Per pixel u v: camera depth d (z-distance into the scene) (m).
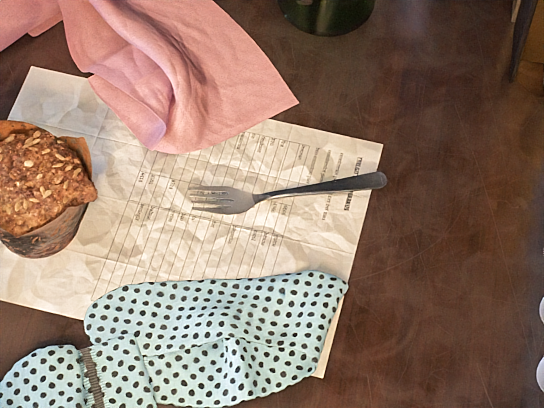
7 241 0.907
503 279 0.962
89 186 0.917
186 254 0.966
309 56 1.070
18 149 0.921
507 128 1.035
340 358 0.924
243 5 1.098
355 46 1.077
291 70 1.062
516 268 0.967
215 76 1.052
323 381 0.914
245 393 0.895
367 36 1.083
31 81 1.049
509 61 1.072
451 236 0.980
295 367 0.916
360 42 1.079
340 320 0.940
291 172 1.008
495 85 1.058
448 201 0.997
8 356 0.919
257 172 1.007
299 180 1.004
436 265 0.967
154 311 0.937
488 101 1.049
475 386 0.915
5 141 0.923
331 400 0.906
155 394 0.904
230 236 0.975
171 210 0.986
